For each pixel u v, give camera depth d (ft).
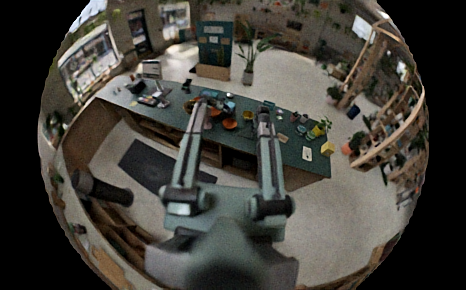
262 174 1.415
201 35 7.571
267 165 1.442
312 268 2.714
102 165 4.763
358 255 2.239
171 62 12.531
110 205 3.444
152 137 5.905
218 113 3.549
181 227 1.374
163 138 5.930
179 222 1.422
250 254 0.258
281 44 20.269
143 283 0.783
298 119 3.749
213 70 9.400
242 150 2.957
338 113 9.071
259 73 11.436
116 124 6.614
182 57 13.478
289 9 14.536
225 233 0.525
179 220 1.440
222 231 0.567
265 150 1.548
